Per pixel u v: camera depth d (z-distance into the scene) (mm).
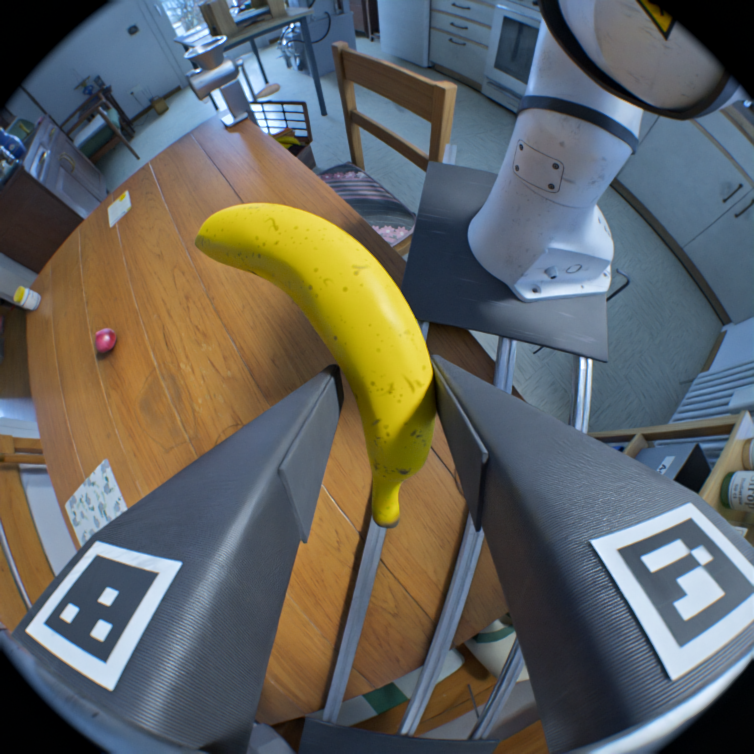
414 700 266
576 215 243
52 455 386
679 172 835
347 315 95
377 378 97
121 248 470
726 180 631
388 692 498
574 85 143
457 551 330
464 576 307
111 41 981
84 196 1094
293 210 100
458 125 1443
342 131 1473
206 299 421
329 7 1153
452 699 496
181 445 376
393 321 94
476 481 55
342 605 322
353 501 350
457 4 957
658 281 1168
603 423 1054
